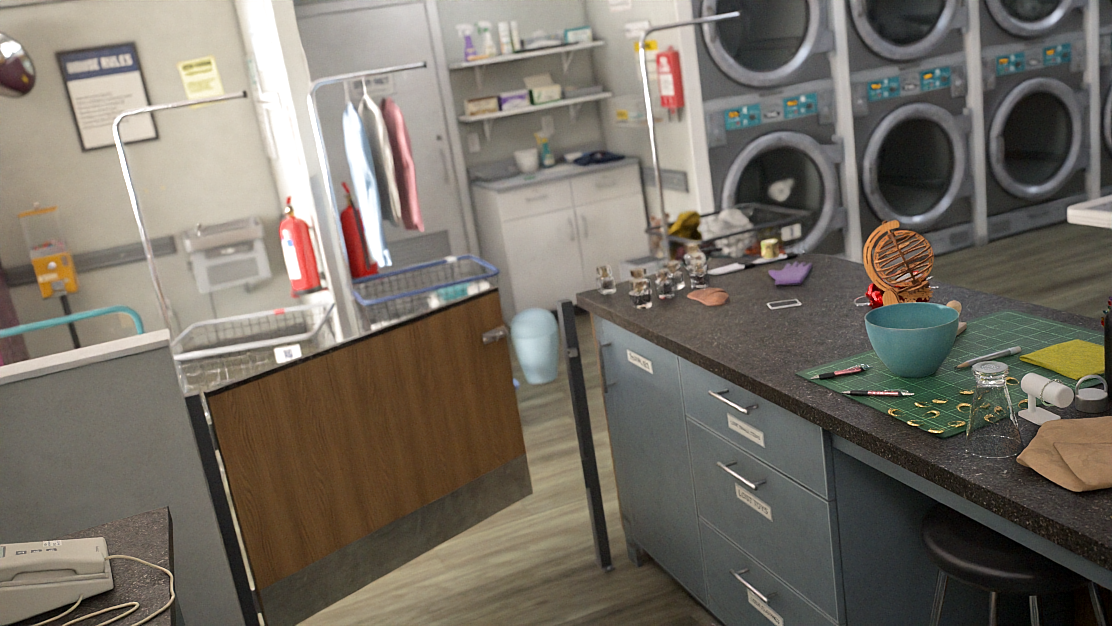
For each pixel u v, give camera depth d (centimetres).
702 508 267.0
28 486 254.9
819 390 205.8
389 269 626.6
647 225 630.0
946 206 618.7
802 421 209.1
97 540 186.2
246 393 279.2
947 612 225.6
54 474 256.6
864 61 582.8
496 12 619.1
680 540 286.5
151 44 610.6
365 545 311.0
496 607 315.6
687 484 272.5
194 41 619.0
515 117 636.5
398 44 601.2
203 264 608.1
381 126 436.7
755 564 245.3
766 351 233.6
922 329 195.5
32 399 251.3
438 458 327.6
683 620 293.6
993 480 158.9
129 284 632.2
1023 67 625.1
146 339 261.7
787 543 227.6
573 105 649.3
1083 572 148.7
